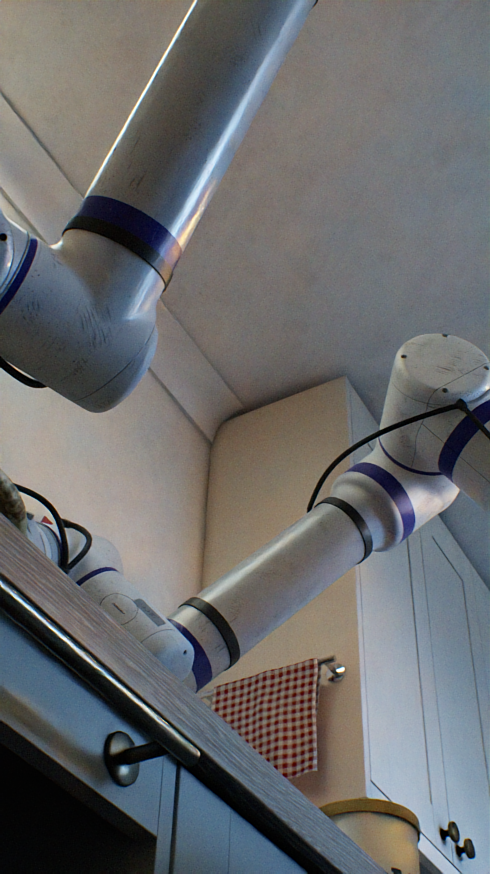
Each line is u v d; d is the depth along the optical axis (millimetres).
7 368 952
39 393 2027
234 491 2471
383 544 1623
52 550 1278
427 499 1629
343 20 1972
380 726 1998
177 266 2361
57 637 680
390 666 2163
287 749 1908
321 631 2103
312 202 2241
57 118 2124
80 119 2124
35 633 672
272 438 2519
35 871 833
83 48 2023
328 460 2383
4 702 698
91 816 839
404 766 2051
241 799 903
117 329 954
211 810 871
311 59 2026
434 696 2330
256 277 2376
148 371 2453
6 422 1903
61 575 760
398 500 1596
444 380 1518
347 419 2434
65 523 1378
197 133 988
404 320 2447
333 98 2079
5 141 2137
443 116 2098
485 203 2230
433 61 2022
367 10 1958
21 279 908
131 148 983
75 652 692
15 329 920
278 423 2541
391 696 2112
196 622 1434
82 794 755
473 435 1492
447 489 1641
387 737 2023
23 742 708
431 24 1973
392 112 2096
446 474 1542
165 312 2439
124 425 2273
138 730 822
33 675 733
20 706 711
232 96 1005
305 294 2404
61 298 926
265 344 2506
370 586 2201
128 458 2243
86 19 1984
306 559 1522
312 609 2147
